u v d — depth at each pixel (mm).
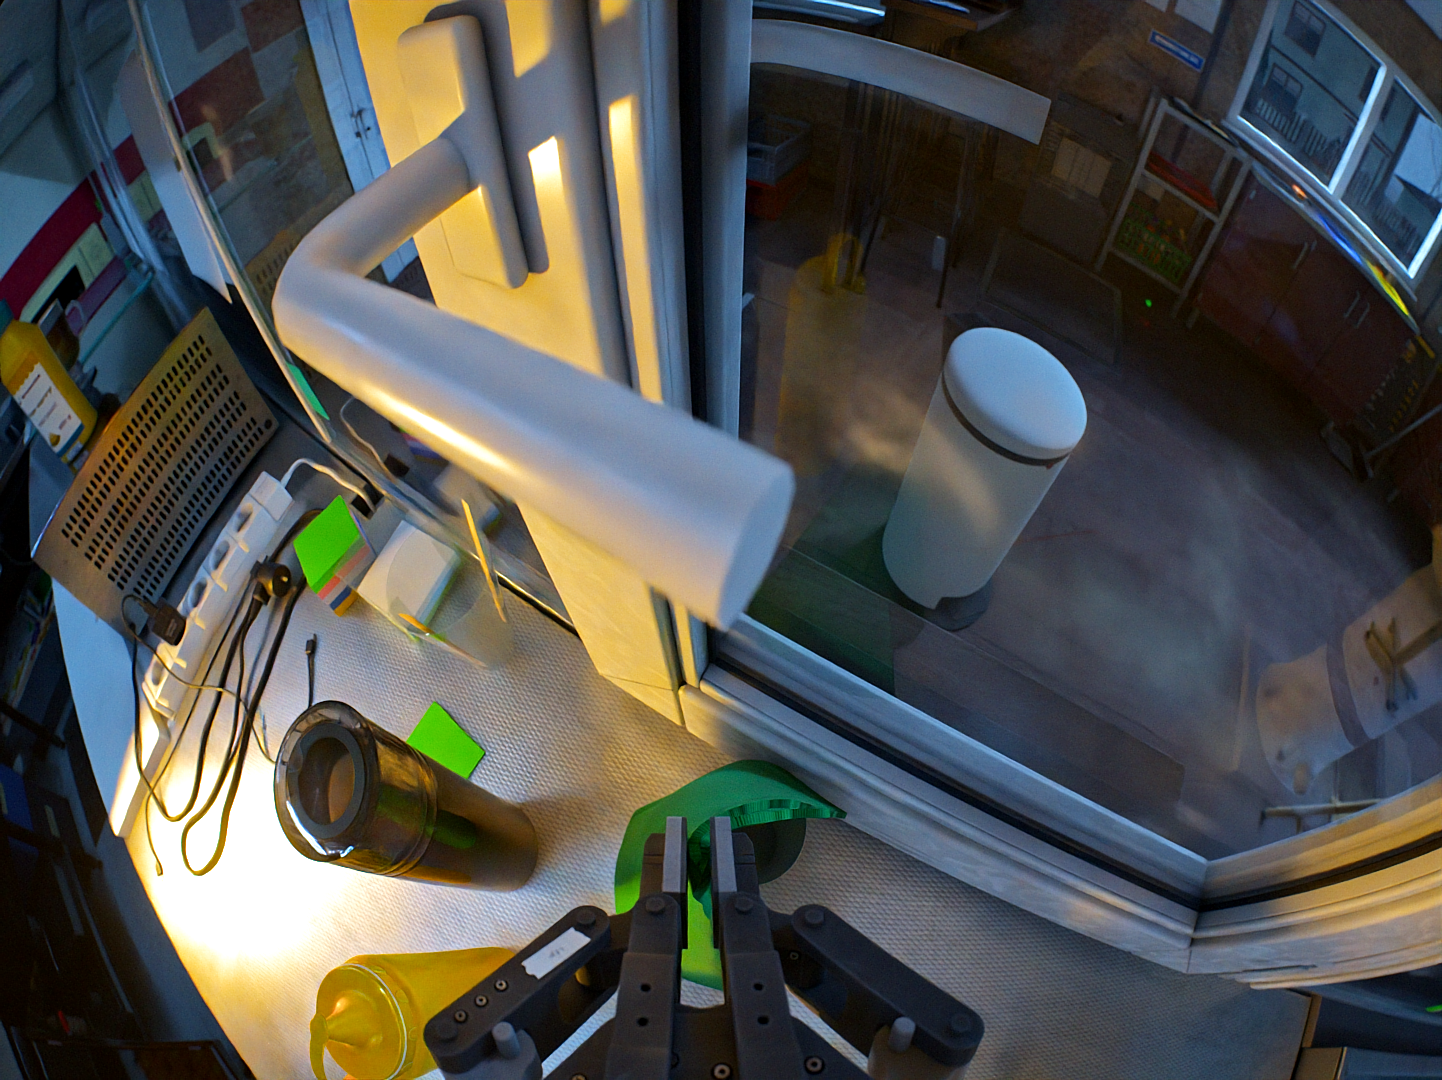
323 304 68
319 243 81
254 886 370
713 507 52
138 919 787
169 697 420
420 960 251
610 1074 81
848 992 117
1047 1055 354
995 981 391
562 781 461
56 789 833
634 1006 99
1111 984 379
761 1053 88
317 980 342
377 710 474
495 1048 92
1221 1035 333
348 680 484
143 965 722
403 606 495
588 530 58
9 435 575
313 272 73
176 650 430
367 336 65
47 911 481
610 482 55
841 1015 122
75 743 962
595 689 501
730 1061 93
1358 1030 269
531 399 58
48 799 730
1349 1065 219
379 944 372
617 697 499
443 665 501
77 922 548
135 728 387
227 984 311
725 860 157
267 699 463
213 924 337
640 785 464
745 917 134
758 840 447
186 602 460
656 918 131
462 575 547
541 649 516
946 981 393
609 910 414
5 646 770
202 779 407
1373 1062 206
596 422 56
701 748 482
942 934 412
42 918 458
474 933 392
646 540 54
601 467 55
